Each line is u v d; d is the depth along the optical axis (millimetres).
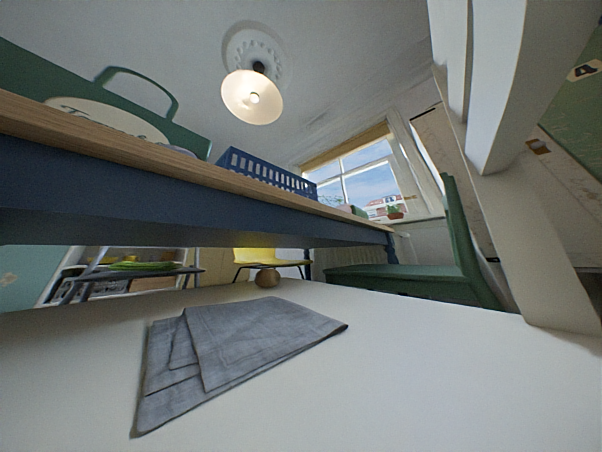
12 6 963
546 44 62
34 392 73
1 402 68
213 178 258
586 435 51
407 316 149
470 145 161
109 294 1347
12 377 82
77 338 121
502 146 123
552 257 128
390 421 57
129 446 51
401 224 1142
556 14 54
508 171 158
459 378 75
